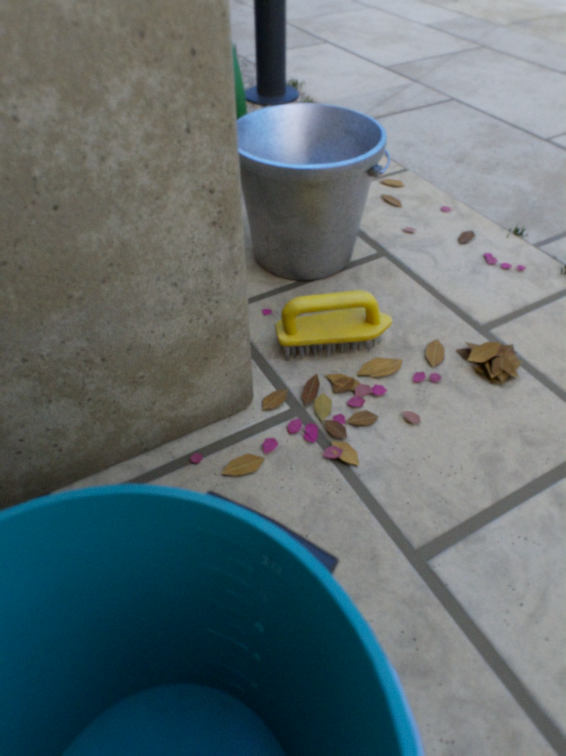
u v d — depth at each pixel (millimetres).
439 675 470
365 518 575
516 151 1199
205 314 542
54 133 369
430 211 1018
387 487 602
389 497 594
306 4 2150
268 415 676
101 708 442
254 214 810
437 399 692
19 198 385
